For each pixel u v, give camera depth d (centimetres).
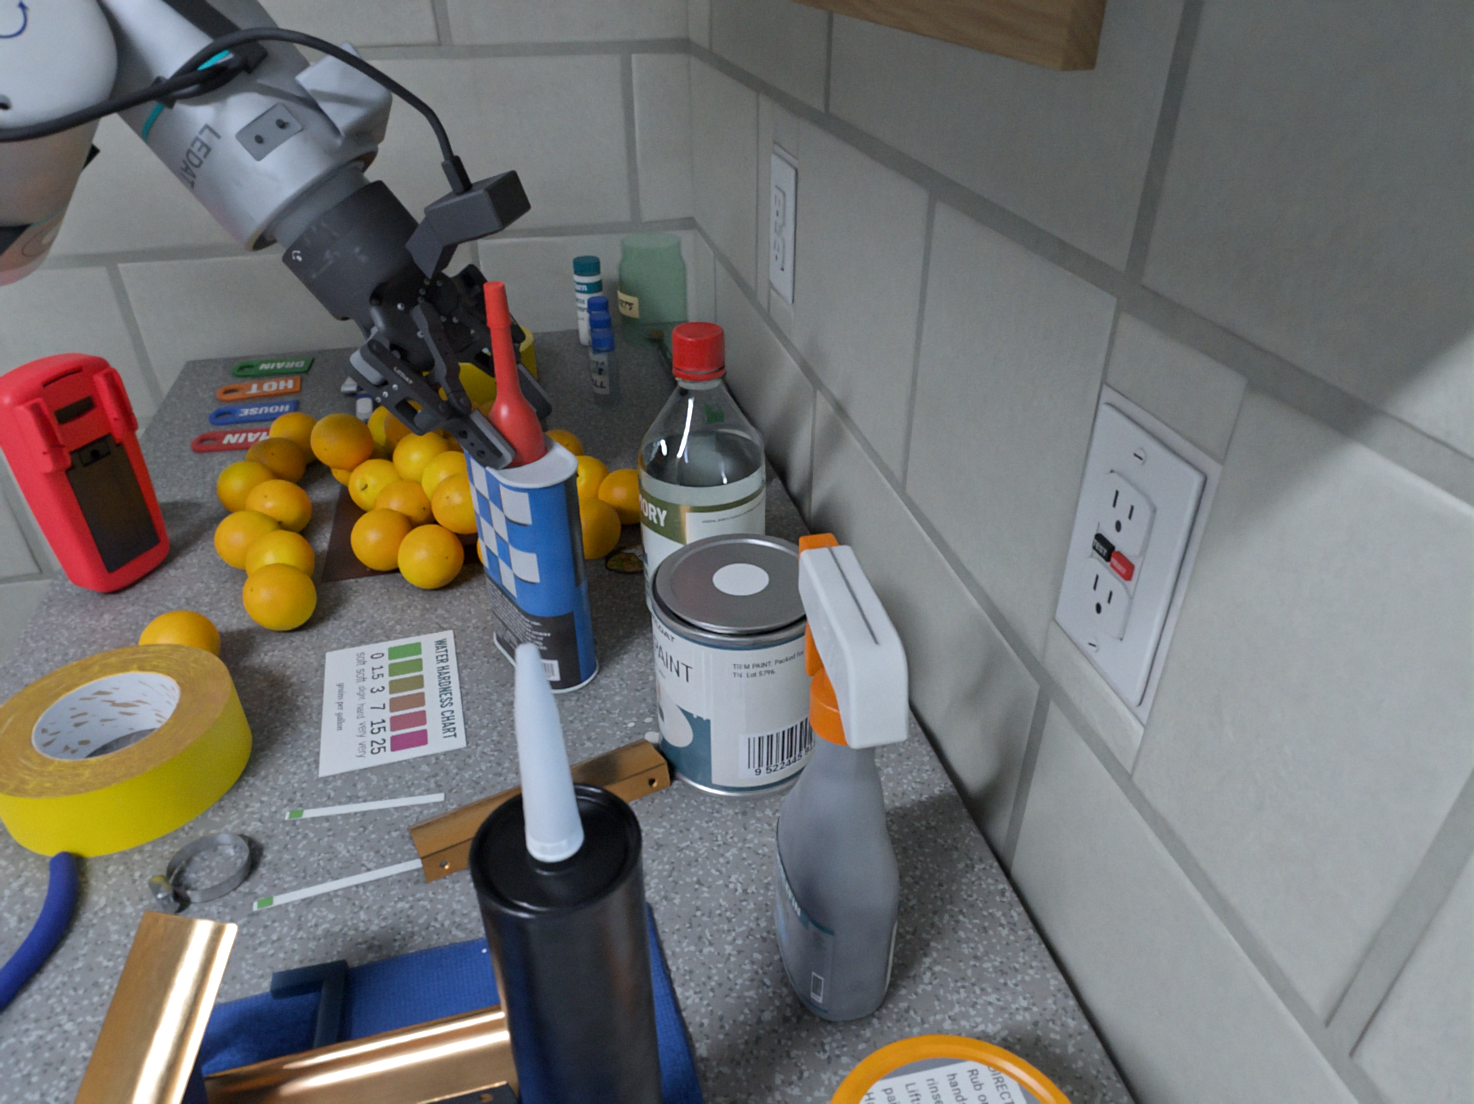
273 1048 46.6
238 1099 43.8
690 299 132.3
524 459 61.8
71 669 62.8
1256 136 32.1
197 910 53.4
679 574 58.2
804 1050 46.9
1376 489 29.4
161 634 66.4
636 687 68.9
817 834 43.6
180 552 83.3
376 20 107.1
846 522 80.5
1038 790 53.4
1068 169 43.1
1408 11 26.4
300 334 122.5
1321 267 30.3
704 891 54.5
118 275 114.4
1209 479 37.0
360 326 57.1
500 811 30.3
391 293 57.6
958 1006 48.8
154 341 118.9
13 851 56.7
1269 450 33.4
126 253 113.4
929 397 60.6
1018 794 56.2
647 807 59.6
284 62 52.6
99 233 111.6
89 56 46.5
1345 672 31.4
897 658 37.3
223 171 52.1
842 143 70.1
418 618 75.6
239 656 71.6
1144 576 41.0
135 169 109.1
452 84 112.2
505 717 66.3
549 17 110.9
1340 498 30.7
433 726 65.3
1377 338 28.7
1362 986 32.7
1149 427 40.2
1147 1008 45.5
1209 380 35.9
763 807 59.6
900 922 52.8
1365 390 29.3
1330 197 29.6
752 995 49.2
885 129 62.2
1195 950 41.3
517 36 111.2
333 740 64.2
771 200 89.0
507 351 59.1
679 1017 47.9
